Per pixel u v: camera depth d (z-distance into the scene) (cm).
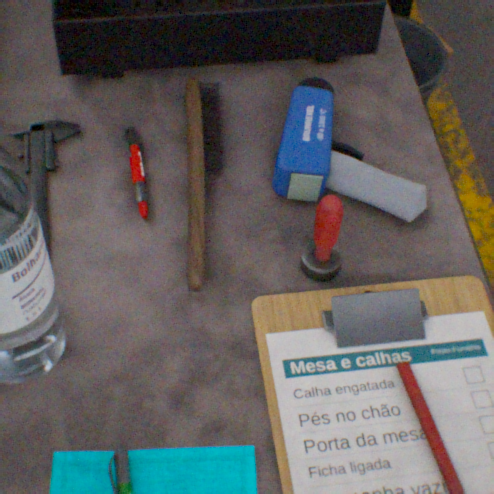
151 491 70.4
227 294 82.6
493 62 238.0
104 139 94.4
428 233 88.0
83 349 78.4
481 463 72.6
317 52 100.8
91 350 78.3
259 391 76.4
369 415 75.0
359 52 101.7
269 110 98.0
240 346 79.1
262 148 94.4
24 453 72.1
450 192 91.4
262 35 97.6
